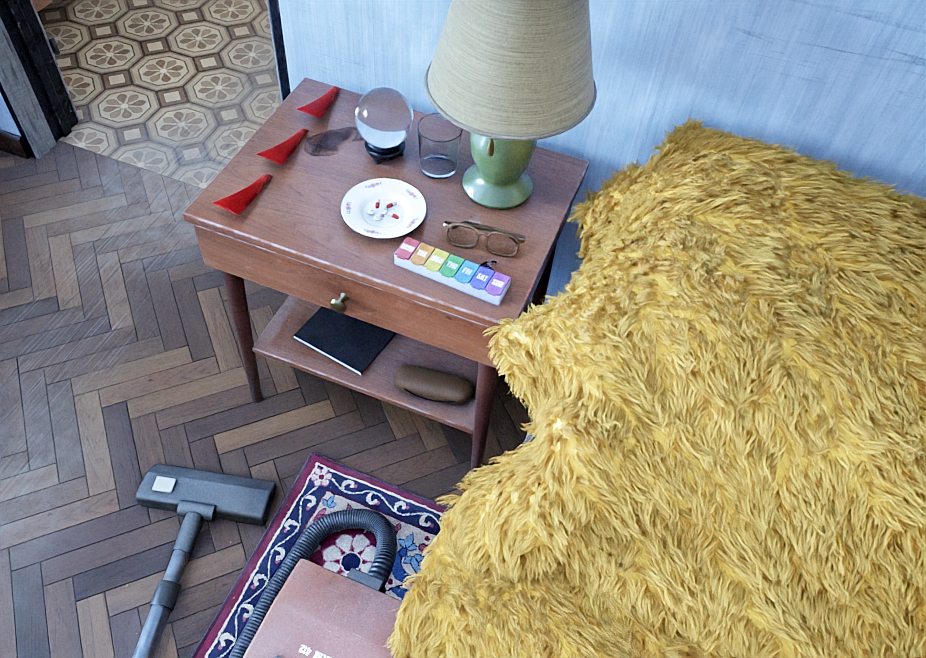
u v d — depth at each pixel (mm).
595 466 957
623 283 1010
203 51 2560
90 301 1910
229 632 1446
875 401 891
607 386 972
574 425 970
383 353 1607
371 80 1548
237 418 1729
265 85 2466
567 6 1031
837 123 1252
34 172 2176
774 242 1005
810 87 1226
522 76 1070
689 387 947
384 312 1282
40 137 2184
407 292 1212
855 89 1202
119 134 2290
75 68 2472
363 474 1652
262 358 1830
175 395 1758
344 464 1672
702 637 1026
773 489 926
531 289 1227
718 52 1241
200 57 2539
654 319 965
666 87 1318
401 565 1537
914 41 1123
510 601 1084
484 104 1103
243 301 1484
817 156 1306
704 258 986
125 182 2169
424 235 1284
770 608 966
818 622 958
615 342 957
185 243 2041
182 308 1910
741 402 914
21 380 1764
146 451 1670
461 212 1321
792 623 958
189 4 2725
